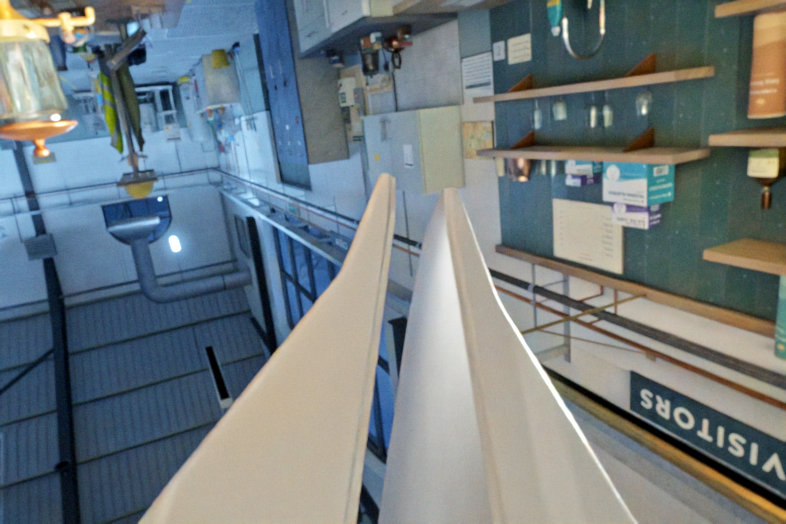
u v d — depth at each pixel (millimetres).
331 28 3493
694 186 1970
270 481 53
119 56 1877
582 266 2588
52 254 13240
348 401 62
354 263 78
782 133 1496
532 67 2628
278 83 5505
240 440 56
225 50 9344
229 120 11484
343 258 5257
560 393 1585
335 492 54
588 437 2763
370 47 3378
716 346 2039
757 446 1682
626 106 2171
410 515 84
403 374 102
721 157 1856
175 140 13632
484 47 2969
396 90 4033
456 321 77
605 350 2585
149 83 13114
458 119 3312
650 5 1985
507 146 2883
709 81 1841
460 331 75
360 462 57
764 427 1929
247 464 54
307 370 64
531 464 61
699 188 1955
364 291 75
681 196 2027
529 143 2713
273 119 6025
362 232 84
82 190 13656
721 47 1781
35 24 914
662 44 1972
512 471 60
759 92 1568
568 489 60
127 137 4212
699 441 1877
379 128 3730
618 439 2148
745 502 1099
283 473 54
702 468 1187
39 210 13354
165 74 11740
